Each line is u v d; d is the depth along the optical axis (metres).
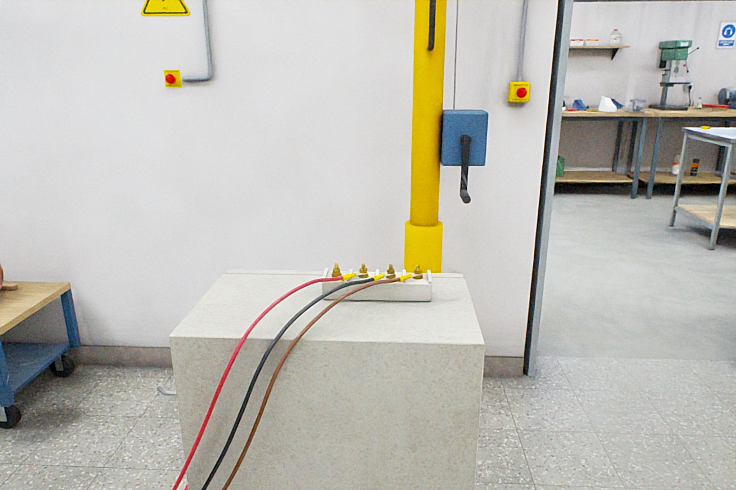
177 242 2.444
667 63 5.992
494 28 2.101
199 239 2.433
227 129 2.277
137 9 2.154
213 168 2.331
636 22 6.053
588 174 6.325
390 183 2.307
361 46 2.148
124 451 2.058
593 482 1.900
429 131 1.889
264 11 2.129
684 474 1.936
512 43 2.113
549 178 2.263
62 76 2.250
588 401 2.359
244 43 2.170
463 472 0.563
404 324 0.556
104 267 2.501
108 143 2.324
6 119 2.318
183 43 2.183
